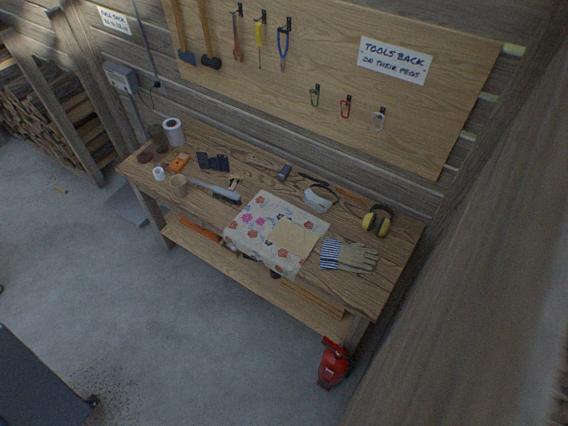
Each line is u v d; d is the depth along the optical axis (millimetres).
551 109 611
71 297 2464
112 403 2064
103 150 2993
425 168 1515
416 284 1563
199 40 1758
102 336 2298
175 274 2552
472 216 920
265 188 1879
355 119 1548
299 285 2009
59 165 3235
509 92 1085
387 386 840
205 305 2407
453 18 1095
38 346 2269
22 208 2945
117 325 2339
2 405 1380
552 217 334
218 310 2384
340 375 1879
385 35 1229
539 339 249
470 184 1385
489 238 562
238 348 2234
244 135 2122
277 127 1903
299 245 1644
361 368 2147
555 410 1396
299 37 1426
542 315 259
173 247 2687
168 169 1977
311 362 2174
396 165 1593
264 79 1690
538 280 290
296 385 2099
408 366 707
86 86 2536
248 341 2258
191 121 2220
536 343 247
